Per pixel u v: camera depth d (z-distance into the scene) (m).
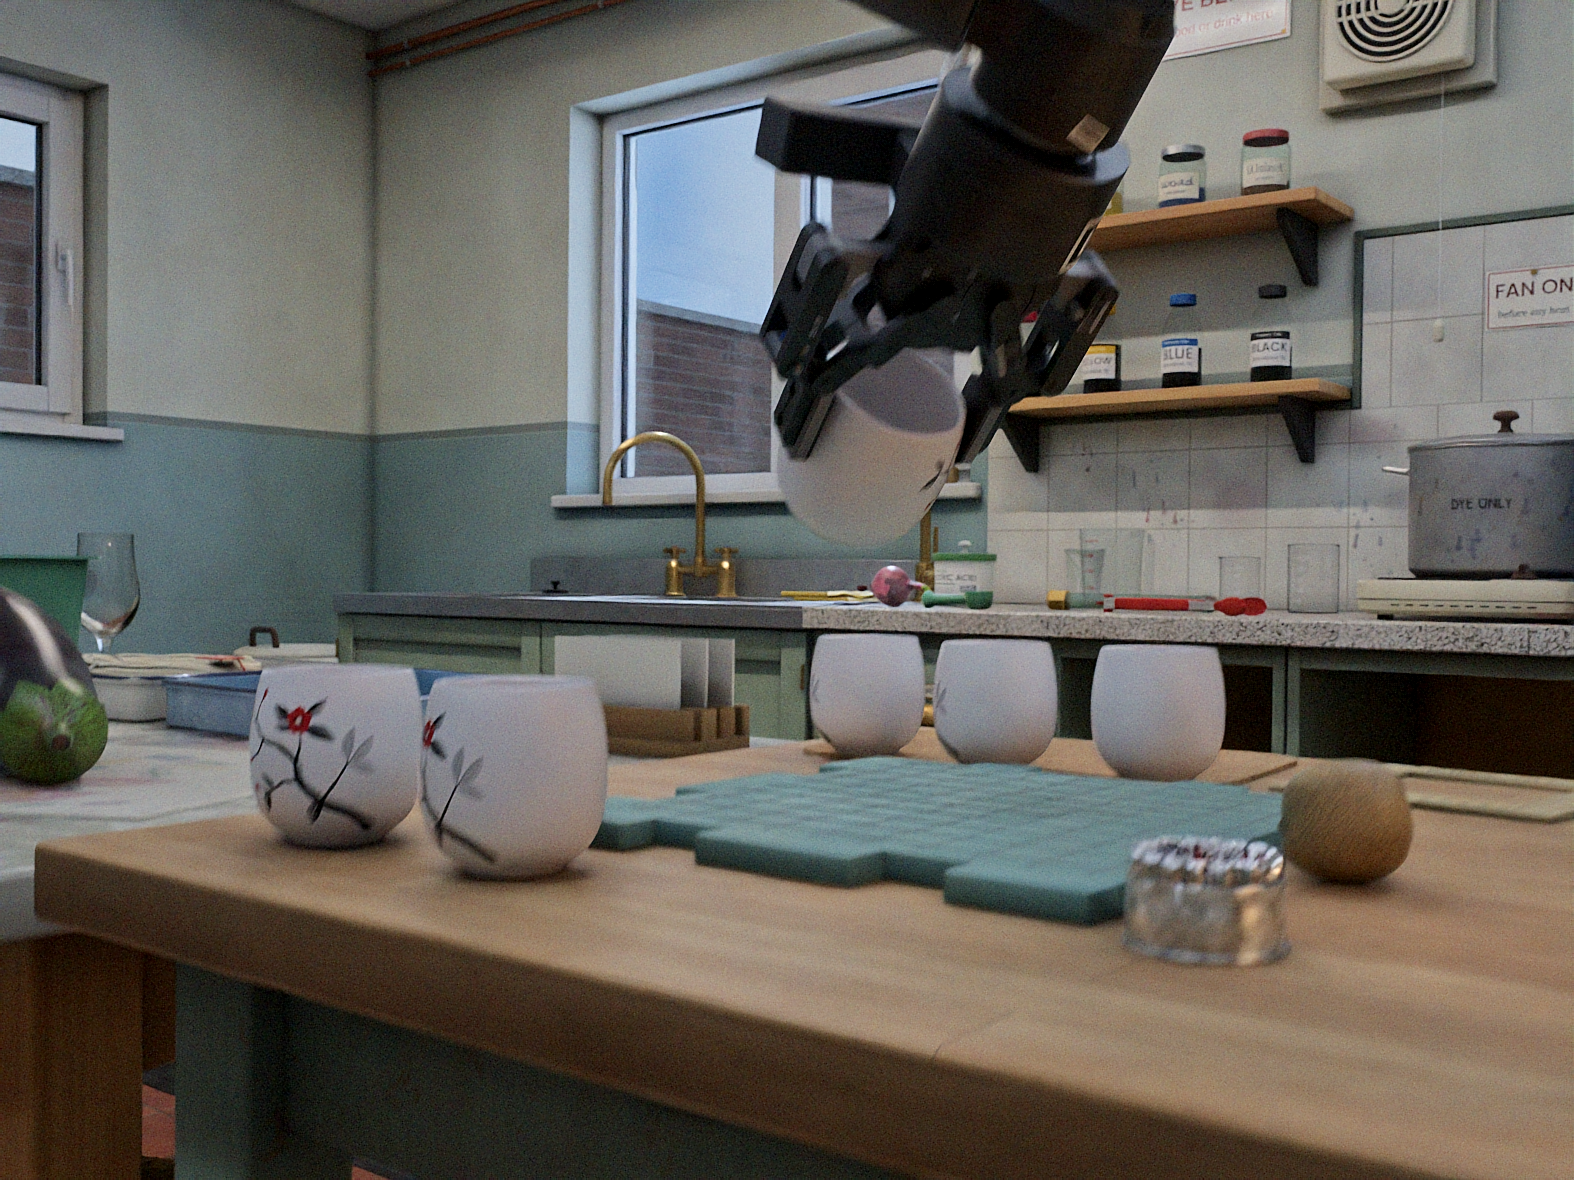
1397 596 2.228
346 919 0.543
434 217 4.338
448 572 4.309
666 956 0.486
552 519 4.056
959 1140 0.390
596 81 3.950
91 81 3.849
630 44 3.877
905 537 3.384
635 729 1.183
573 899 0.568
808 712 2.773
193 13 4.046
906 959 0.485
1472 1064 0.386
